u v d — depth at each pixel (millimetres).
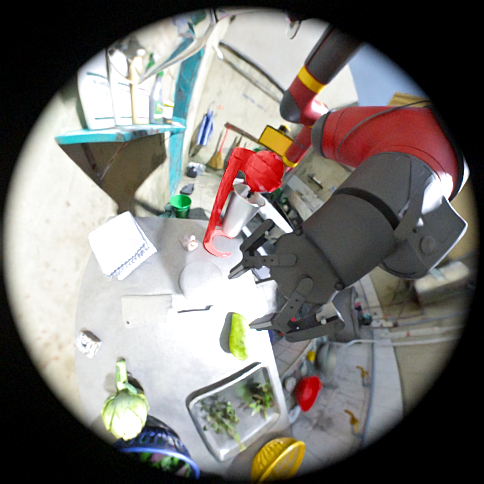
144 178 392
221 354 180
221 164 2010
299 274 76
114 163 152
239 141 1567
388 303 622
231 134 1433
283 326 73
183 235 316
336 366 437
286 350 668
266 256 95
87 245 114
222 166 2073
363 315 701
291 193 2274
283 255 81
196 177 1829
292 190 2228
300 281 68
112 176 166
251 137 1540
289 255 78
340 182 1479
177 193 1339
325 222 51
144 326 137
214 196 1734
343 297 1163
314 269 68
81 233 93
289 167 455
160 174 607
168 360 119
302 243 79
